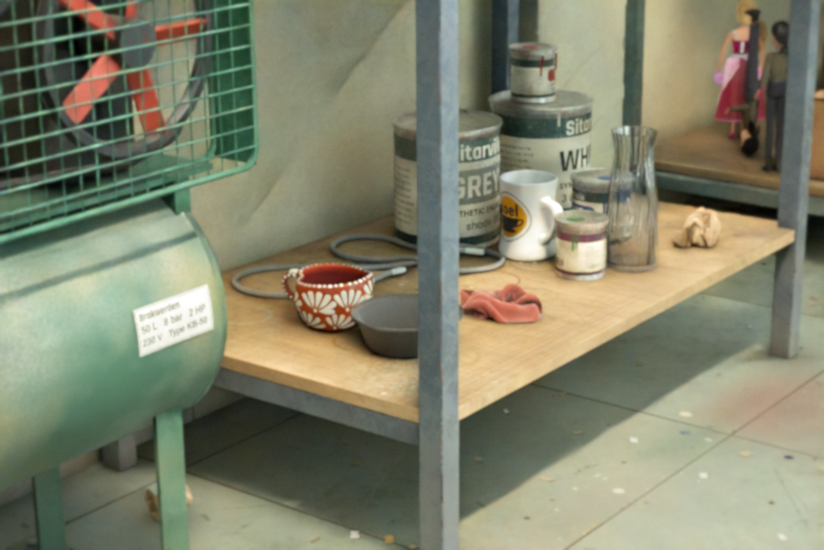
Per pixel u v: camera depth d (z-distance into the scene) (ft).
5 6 5.102
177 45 7.700
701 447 7.830
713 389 8.525
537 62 8.766
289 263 8.242
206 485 7.484
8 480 5.555
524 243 8.190
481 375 6.764
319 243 8.565
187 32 5.749
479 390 6.608
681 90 11.691
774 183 10.470
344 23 8.629
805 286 10.107
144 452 7.840
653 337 9.274
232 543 6.940
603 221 7.878
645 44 11.169
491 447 7.855
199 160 5.767
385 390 6.618
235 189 8.192
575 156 8.832
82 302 5.551
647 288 7.811
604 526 7.055
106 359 5.616
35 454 5.534
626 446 7.850
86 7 5.243
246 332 7.285
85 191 5.649
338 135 8.754
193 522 7.130
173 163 6.047
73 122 5.389
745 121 10.937
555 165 8.794
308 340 7.179
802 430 8.010
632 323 7.464
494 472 7.586
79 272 5.586
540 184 8.096
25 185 5.295
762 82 10.445
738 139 11.520
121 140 5.457
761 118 11.443
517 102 8.889
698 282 7.919
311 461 7.722
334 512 7.209
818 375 8.707
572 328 7.292
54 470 6.665
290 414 8.265
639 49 10.732
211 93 6.051
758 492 7.358
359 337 7.209
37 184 5.204
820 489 7.381
